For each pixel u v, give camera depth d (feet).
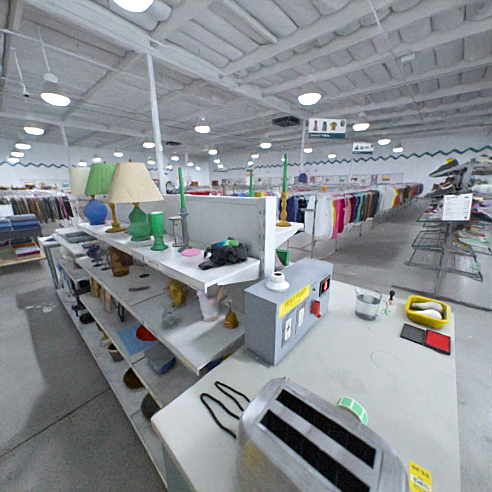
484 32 16.965
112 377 5.142
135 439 4.337
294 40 18.454
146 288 4.517
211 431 1.824
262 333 2.481
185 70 21.960
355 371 2.372
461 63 22.970
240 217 3.285
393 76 25.781
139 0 9.043
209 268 2.819
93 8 16.063
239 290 3.655
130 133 53.073
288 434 1.300
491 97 32.018
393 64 23.096
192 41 19.900
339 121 28.532
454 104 34.427
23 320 8.297
